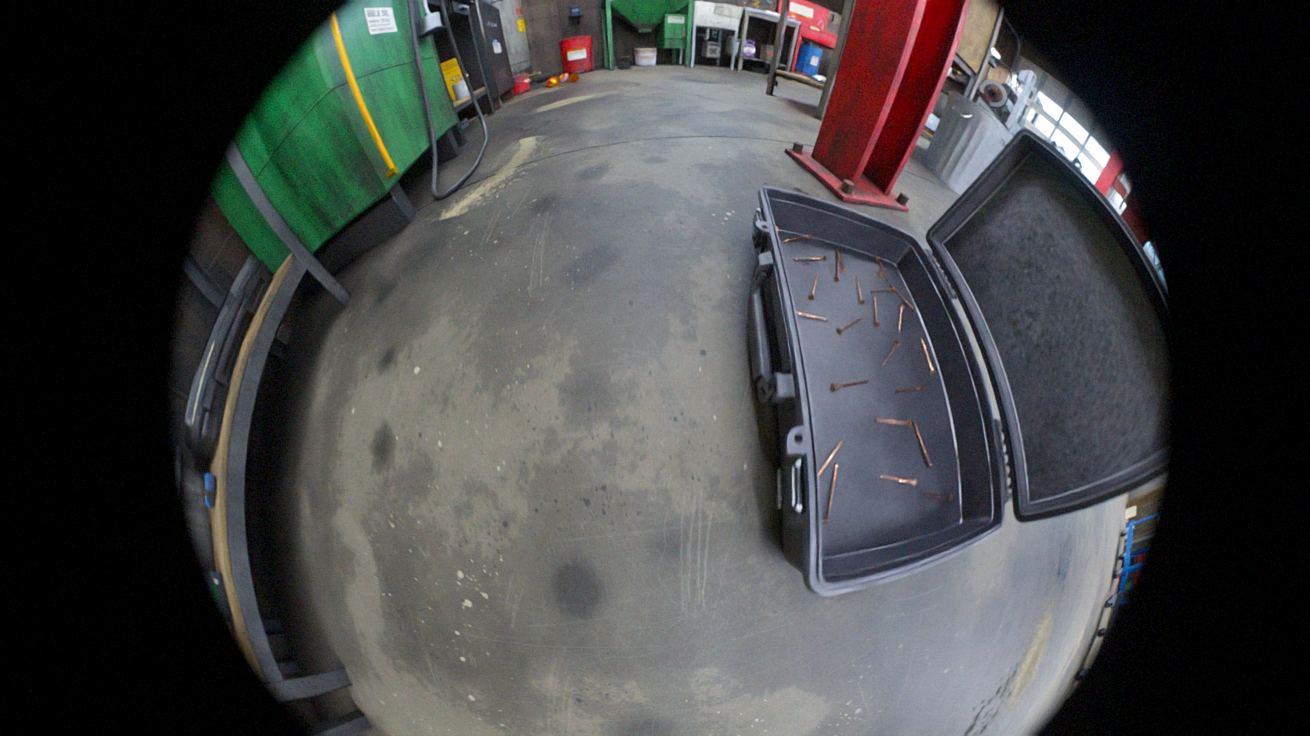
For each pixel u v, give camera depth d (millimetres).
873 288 375
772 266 290
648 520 258
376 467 254
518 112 929
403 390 301
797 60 1766
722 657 199
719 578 235
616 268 382
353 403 288
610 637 207
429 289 377
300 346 339
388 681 114
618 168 518
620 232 416
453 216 473
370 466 253
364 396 294
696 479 274
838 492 253
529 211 453
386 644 148
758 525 256
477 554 231
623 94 941
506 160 590
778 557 243
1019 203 142
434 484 256
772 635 208
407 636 166
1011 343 211
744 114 786
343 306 380
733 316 352
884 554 202
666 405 304
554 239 412
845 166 490
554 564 235
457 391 304
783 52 1839
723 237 416
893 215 518
